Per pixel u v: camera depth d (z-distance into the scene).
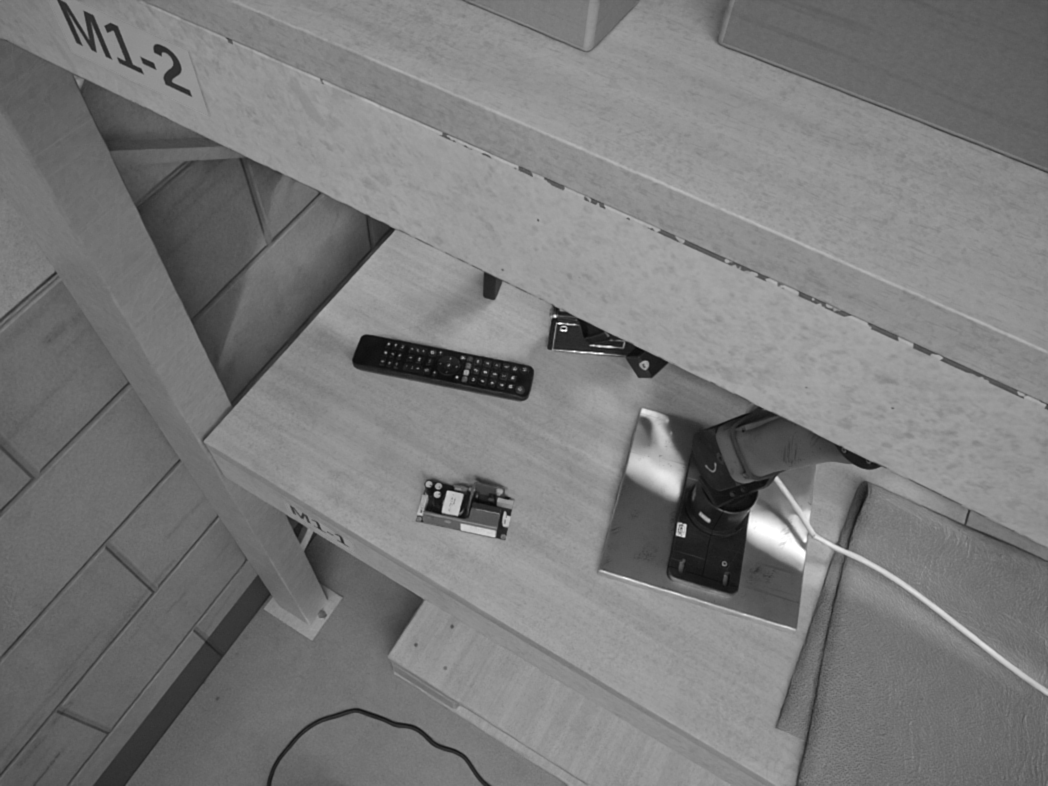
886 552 0.888
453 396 0.987
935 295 0.269
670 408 0.991
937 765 0.777
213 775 1.452
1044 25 0.267
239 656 1.565
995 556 0.868
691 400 0.998
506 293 1.075
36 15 0.432
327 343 1.020
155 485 1.096
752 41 0.325
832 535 0.911
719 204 0.287
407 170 0.365
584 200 0.320
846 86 0.319
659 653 0.834
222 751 1.474
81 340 0.851
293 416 0.963
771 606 0.852
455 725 1.516
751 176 0.295
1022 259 0.280
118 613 1.160
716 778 1.354
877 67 0.307
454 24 0.336
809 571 0.887
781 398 0.347
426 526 0.897
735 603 0.852
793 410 0.348
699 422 0.982
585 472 0.940
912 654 0.834
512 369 0.983
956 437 0.309
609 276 0.346
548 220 0.340
